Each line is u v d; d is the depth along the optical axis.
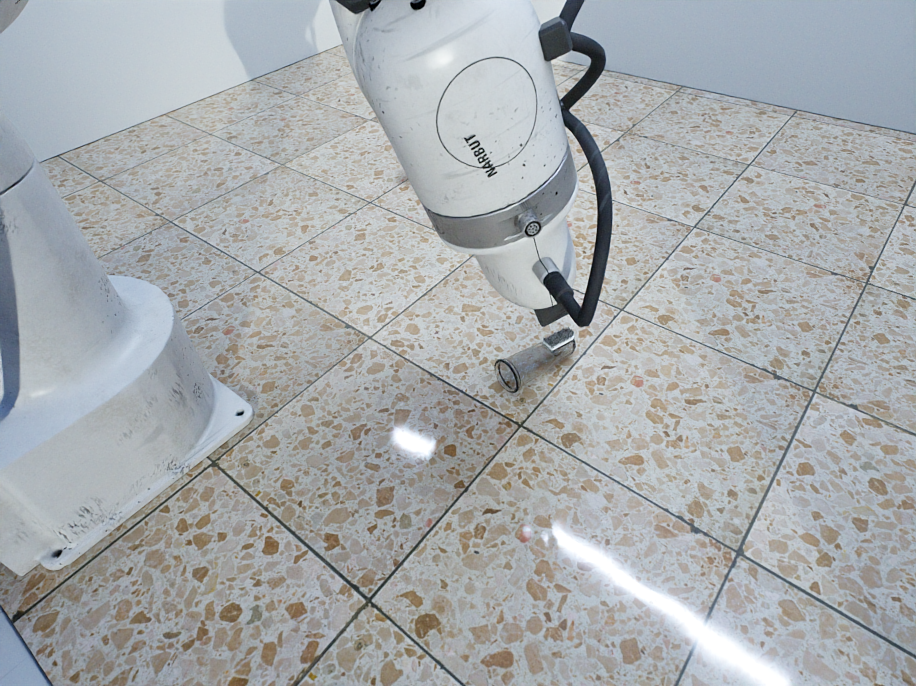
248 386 0.391
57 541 0.308
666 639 0.267
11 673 0.273
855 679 0.253
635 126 0.644
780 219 0.503
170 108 0.729
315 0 0.825
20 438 0.272
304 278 0.474
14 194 0.245
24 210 0.250
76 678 0.267
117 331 0.309
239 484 0.336
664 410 0.361
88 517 0.306
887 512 0.307
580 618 0.275
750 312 0.421
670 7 0.676
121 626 0.282
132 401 0.299
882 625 0.268
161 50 0.694
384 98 0.225
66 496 0.291
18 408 0.284
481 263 0.311
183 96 0.735
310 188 0.578
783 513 0.309
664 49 0.706
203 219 0.545
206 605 0.287
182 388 0.331
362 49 0.230
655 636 0.268
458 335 0.417
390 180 0.583
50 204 0.265
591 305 0.250
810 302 0.425
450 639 0.271
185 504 0.328
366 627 0.276
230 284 0.472
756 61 0.652
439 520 0.314
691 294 0.438
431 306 0.441
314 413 0.371
